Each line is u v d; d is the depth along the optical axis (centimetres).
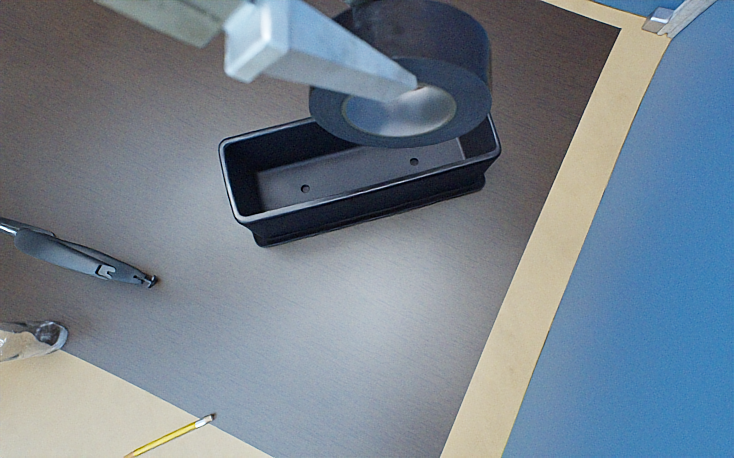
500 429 46.9
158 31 57.2
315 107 28.9
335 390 47.6
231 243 51.2
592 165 53.1
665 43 56.5
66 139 54.1
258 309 49.6
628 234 41.7
